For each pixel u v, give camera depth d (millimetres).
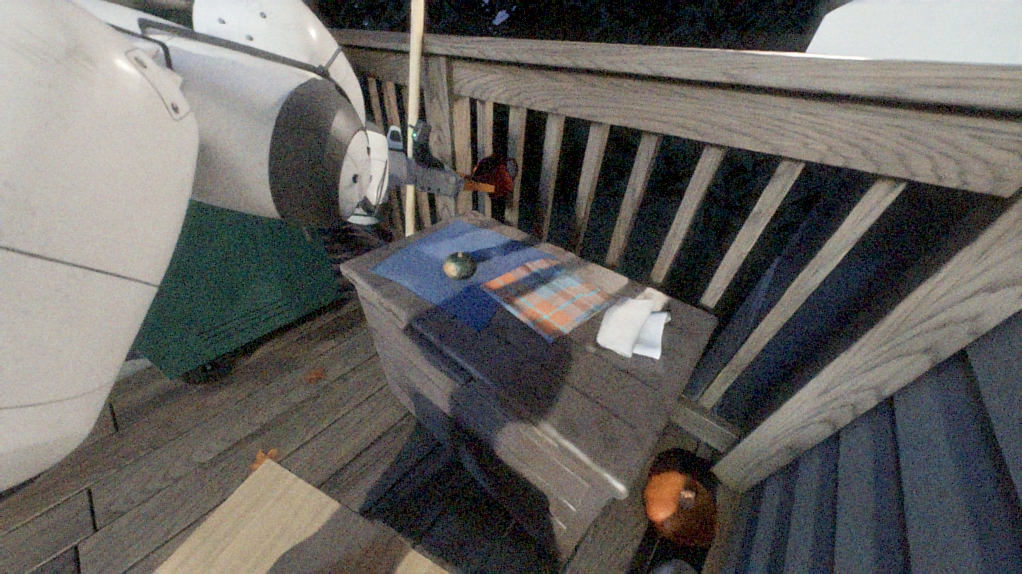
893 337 515
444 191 718
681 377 518
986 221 416
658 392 494
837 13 503
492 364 525
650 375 518
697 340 583
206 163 195
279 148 197
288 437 961
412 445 955
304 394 1074
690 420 898
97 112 121
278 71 211
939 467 412
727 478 876
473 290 672
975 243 419
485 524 808
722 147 594
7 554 736
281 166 201
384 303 647
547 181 884
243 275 999
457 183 722
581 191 829
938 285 457
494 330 585
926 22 457
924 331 488
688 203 676
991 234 408
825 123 472
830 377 599
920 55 472
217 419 998
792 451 717
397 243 810
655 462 941
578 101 691
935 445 434
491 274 719
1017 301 419
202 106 184
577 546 853
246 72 195
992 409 387
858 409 594
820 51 531
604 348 560
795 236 2725
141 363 1120
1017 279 411
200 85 183
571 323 600
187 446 932
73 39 118
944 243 473
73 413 130
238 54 201
